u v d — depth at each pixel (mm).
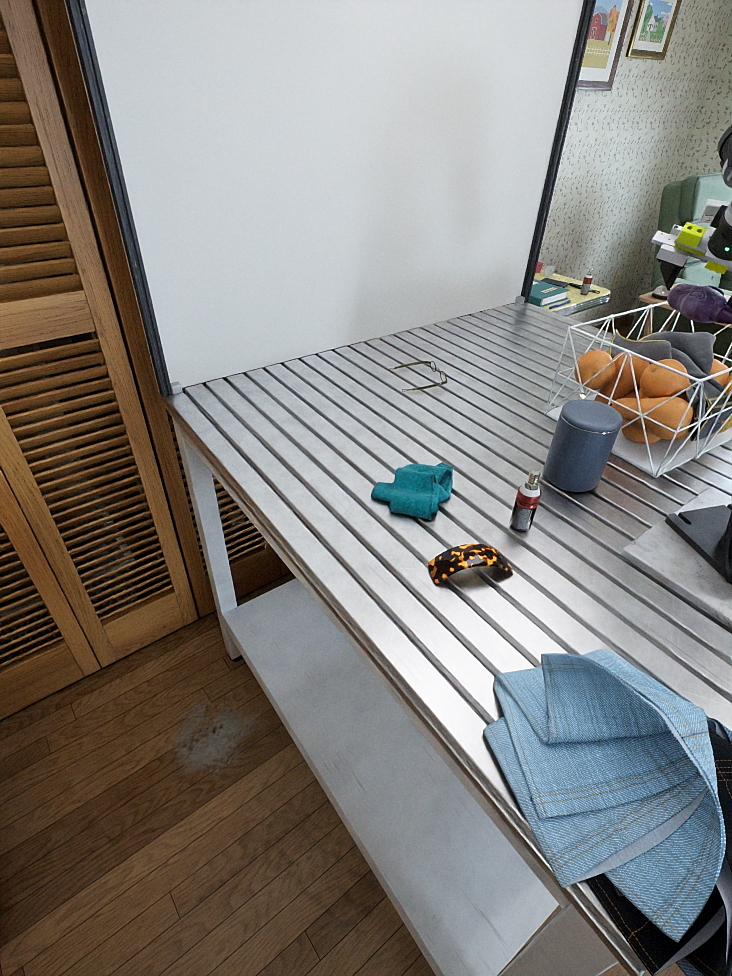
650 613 619
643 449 894
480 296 1410
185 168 842
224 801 1232
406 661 558
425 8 933
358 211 1063
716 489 797
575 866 409
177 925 1049
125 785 1253
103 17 694
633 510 772
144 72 749
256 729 1370
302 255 1041
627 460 871
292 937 1039
